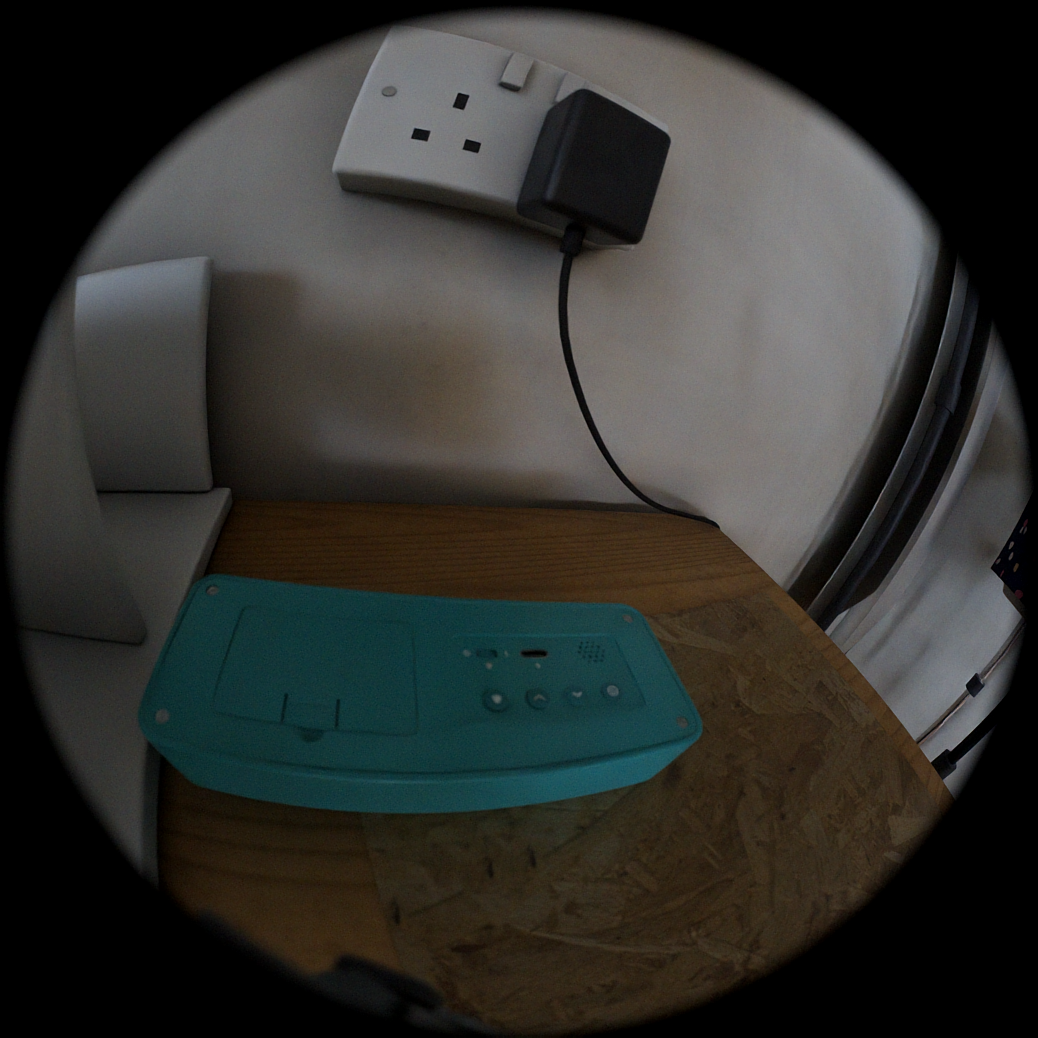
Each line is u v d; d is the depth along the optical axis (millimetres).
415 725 83
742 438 323
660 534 277
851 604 818
